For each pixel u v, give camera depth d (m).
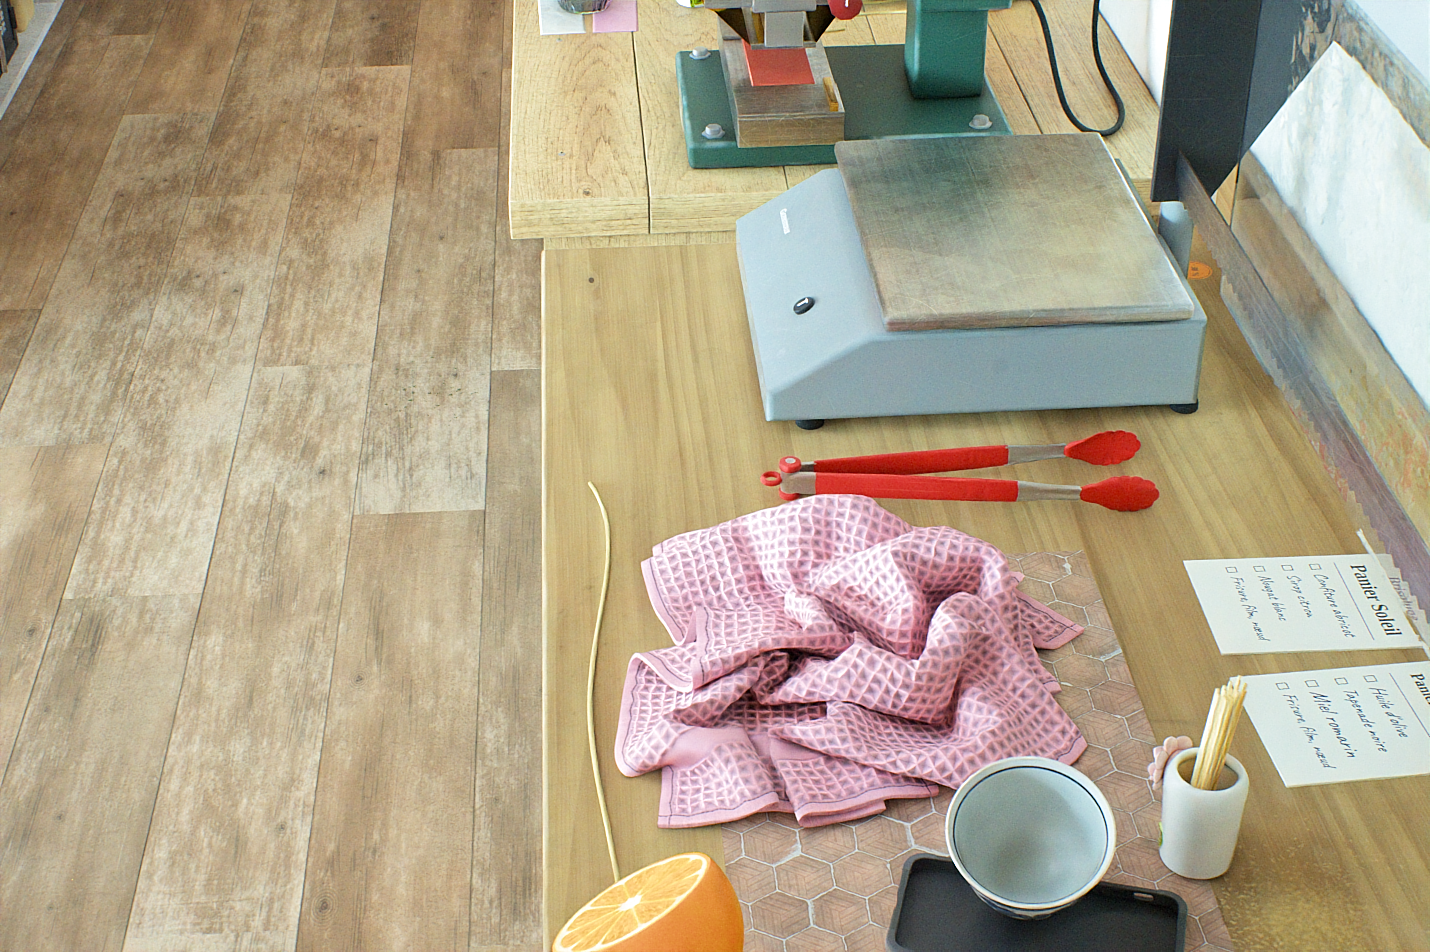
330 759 2.690
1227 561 1.469
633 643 1.399
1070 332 1.582
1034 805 1.181
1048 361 1.593
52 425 3.383
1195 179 1.410
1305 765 1.288
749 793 1.241
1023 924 1.173
